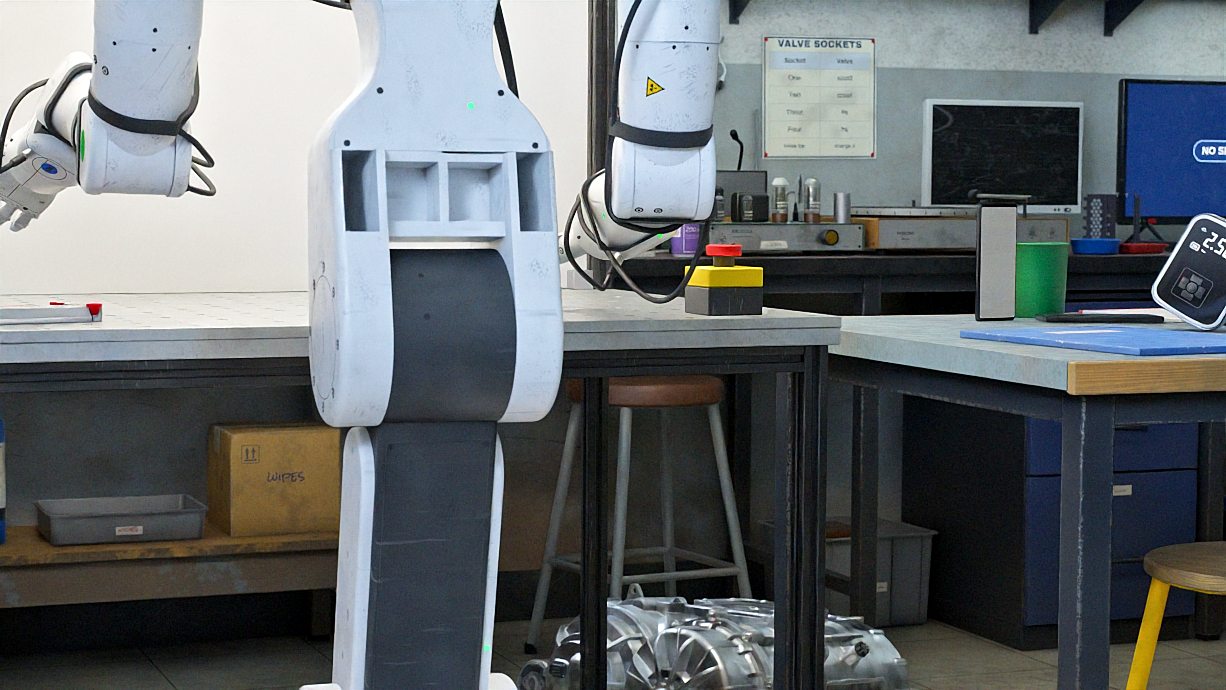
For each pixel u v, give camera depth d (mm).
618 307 2782
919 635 4845
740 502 5060
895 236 4508
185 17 2016
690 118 2122
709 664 3416
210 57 3057
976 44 5275
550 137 3242
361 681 2102
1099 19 5386
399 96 2005
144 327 2343
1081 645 2402
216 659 4557
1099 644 2410
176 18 2010
